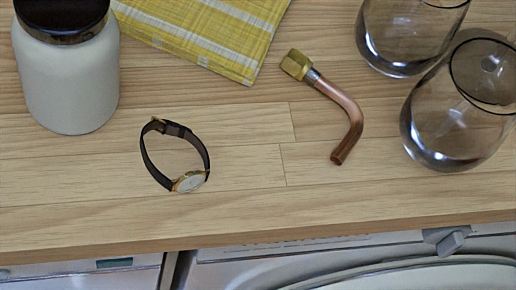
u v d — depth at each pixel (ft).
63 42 1.537
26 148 1.889
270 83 2.117
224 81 2.092
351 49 2.228
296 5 2.270
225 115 2.041
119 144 1.941
